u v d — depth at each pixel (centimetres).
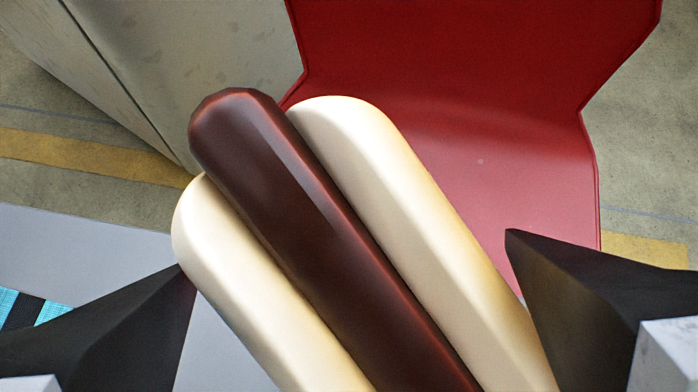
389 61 65.9
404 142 11.4
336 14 60.1
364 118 10.6
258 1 83.6
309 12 59.6
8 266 33.9
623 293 7.8
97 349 7.9
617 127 122.8
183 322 11.7
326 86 68.2
